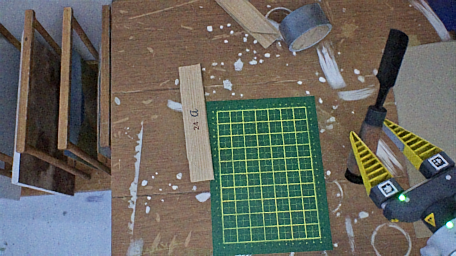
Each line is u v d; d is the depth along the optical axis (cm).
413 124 83.7
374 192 55.9
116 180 80.9
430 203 53.2
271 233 77.7
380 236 77.8
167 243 77.6
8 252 161.5
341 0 91.7
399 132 60.8
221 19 90.4
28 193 162.7
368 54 88.1
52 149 147.6
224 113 84.2
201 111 82.5
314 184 80.2
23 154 128.3
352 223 78.5
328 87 86.0
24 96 113.3
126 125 83.9
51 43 135.0
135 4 91.5
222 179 80.6
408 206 53.4
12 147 141.0
